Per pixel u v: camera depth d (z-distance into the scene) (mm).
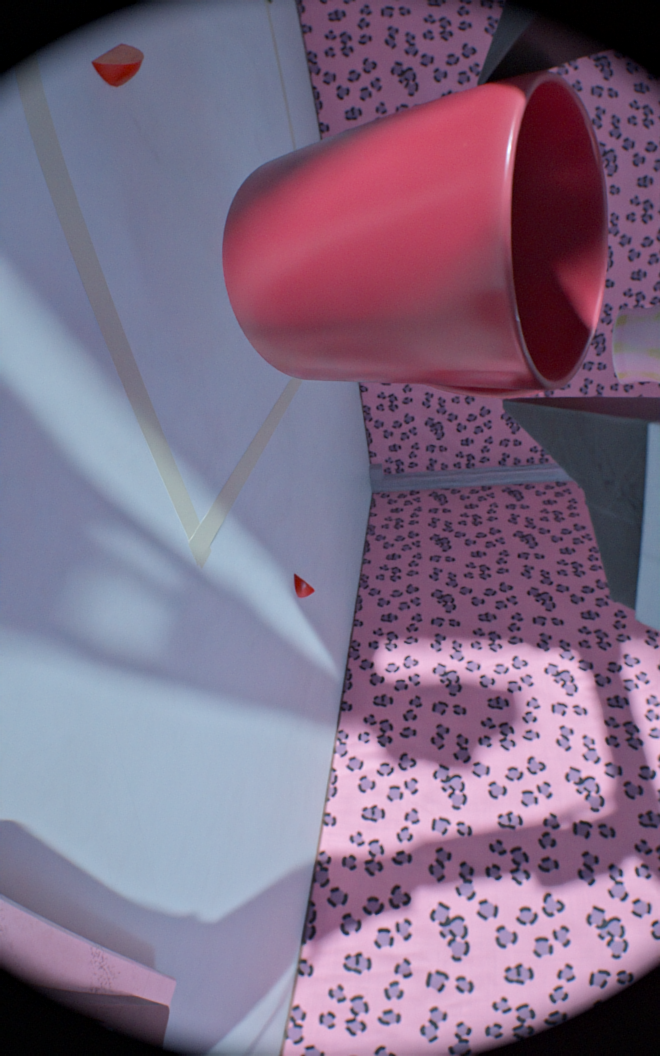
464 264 101
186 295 289
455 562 839
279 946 374
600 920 392
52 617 176
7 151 152
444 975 384
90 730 191
